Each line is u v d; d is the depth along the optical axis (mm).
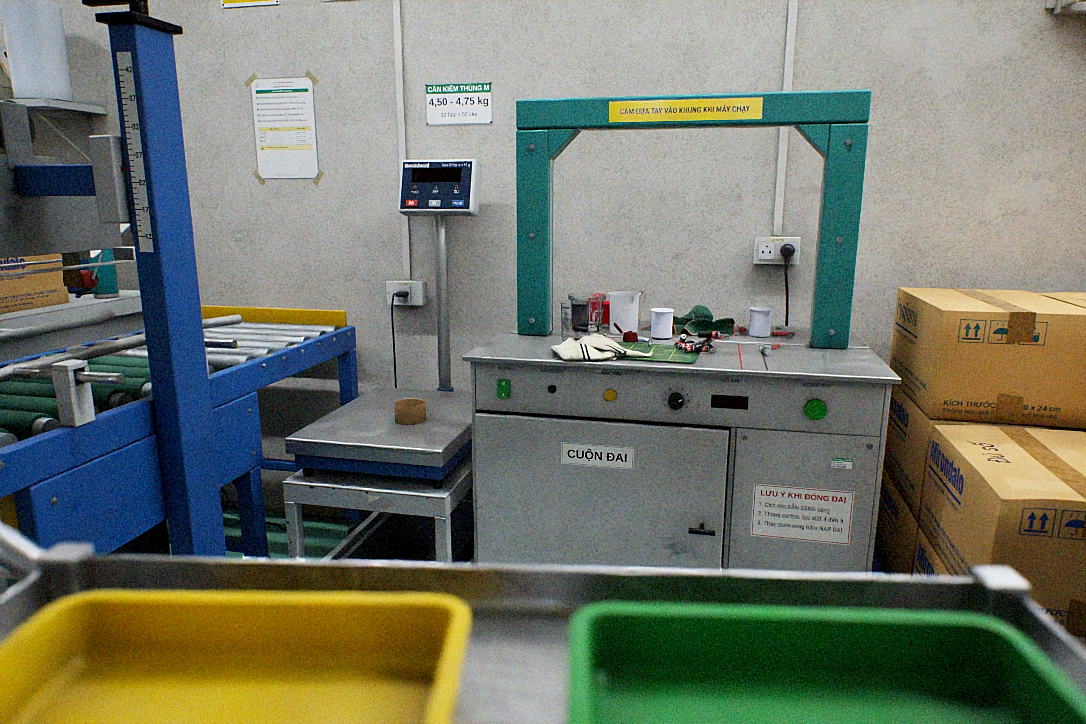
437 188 2088
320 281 2377
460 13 2095
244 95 2298
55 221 1554
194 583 494
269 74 2265
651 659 411
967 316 1521
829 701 388
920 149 1906
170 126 1410
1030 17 1791
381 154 2238
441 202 2083
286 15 2212
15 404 1457
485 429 1653
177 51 2317
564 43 2049
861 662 404
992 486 1238
